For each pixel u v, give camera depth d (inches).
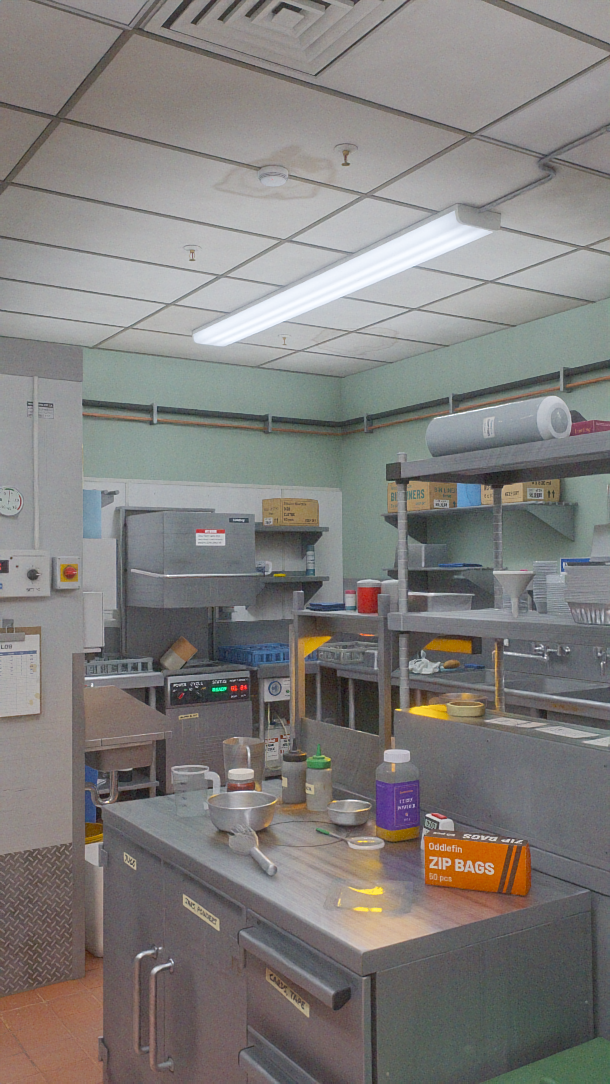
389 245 167.82
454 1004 67.30
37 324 226.56
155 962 90.97
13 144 130.78
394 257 170.24
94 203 151.87
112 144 130.94
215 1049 80.58
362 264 175.08
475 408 243.69
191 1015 84.51
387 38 105.40
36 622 139.94
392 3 98.14
